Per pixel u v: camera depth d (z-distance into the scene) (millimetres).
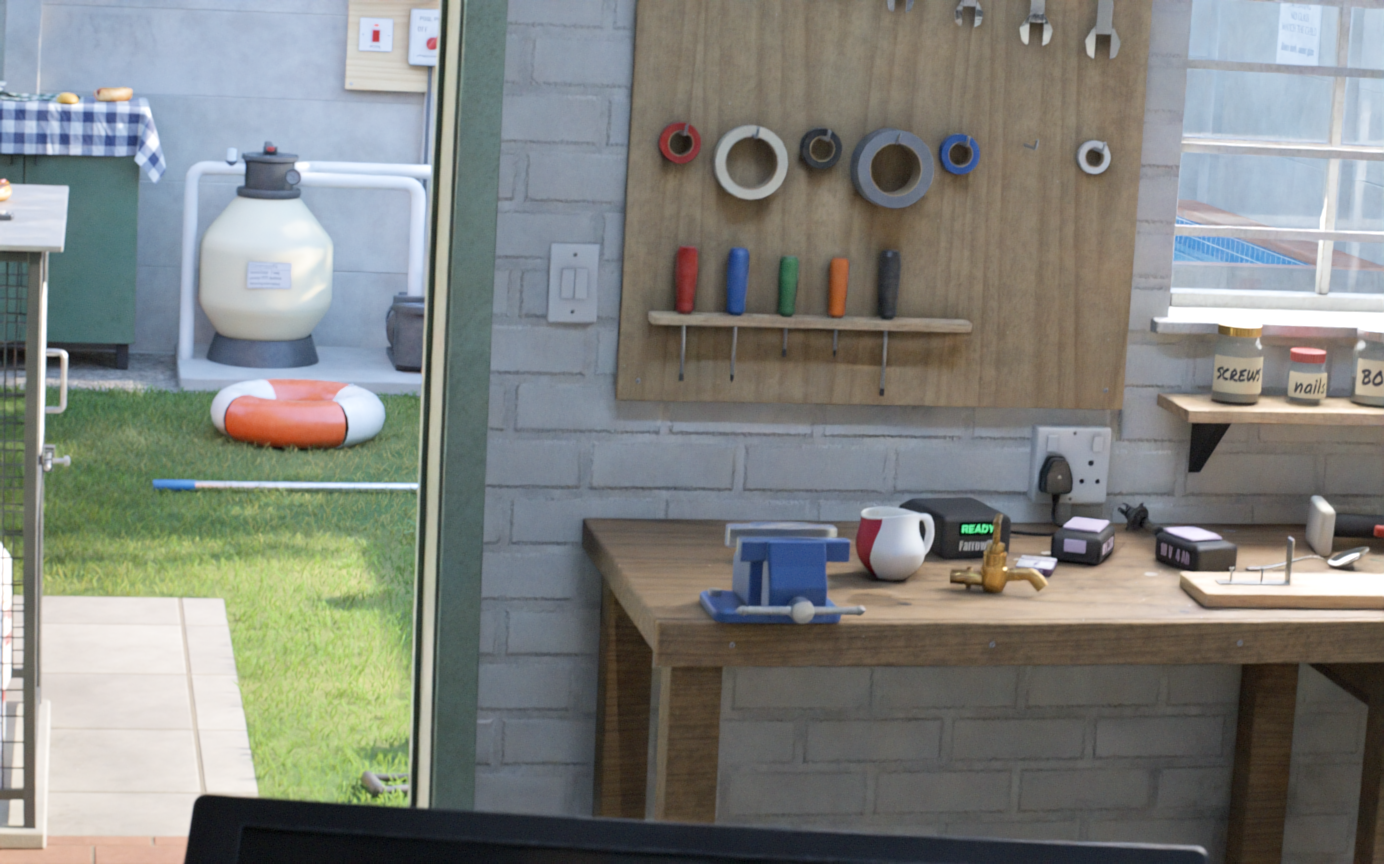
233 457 9390
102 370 10710
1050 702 4896
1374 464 4985
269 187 10700
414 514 8692
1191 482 4903
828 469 4737
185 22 11011
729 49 4571
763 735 4775
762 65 4589
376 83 11174
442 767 4629
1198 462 4869
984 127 4697
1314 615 4329
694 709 4121
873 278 4686
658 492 4670
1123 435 4859
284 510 8680
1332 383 4942
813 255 4655
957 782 4875
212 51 11054
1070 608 4277
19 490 8695
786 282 4616
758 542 3983
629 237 4575
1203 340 4871
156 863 5635
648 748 4728
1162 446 4880
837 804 4826
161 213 11091
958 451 4789
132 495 8748
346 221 11282
